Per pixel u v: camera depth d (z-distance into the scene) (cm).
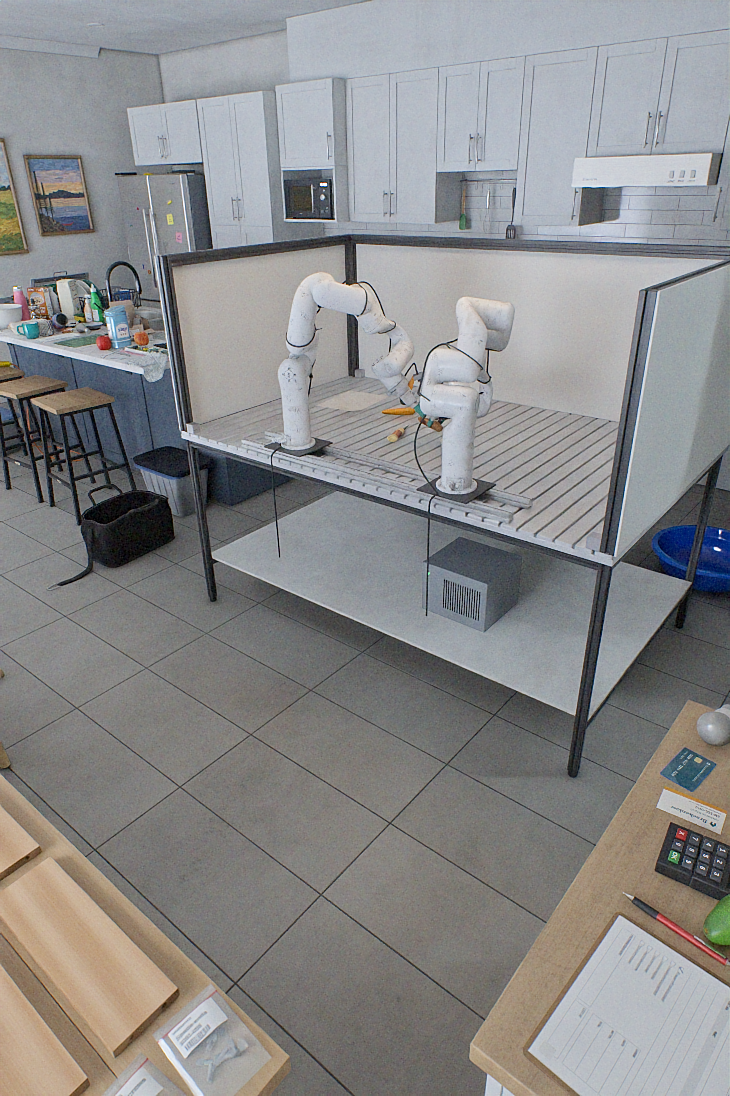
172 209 595.6
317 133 518.6
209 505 420.3
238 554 316.1
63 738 246.8
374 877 194.9
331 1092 149.4
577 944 87.8
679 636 291.5
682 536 347.7
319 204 540.2
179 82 647.0
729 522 383.7
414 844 204.2
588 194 436.4
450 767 230.4
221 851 203.7
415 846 203.6
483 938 178.7
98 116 625.6
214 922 184.3
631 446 171.5
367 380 351.0
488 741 240.4
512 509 212.9
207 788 224.9
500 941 177.9
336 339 345.1
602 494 221.1
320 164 526.0
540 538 197.8
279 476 442.6
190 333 278.1
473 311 206.1
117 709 259.6
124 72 632.1
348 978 170.6
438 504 217.4
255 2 467.6
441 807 215.9
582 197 432.1
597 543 187.3
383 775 227.9
